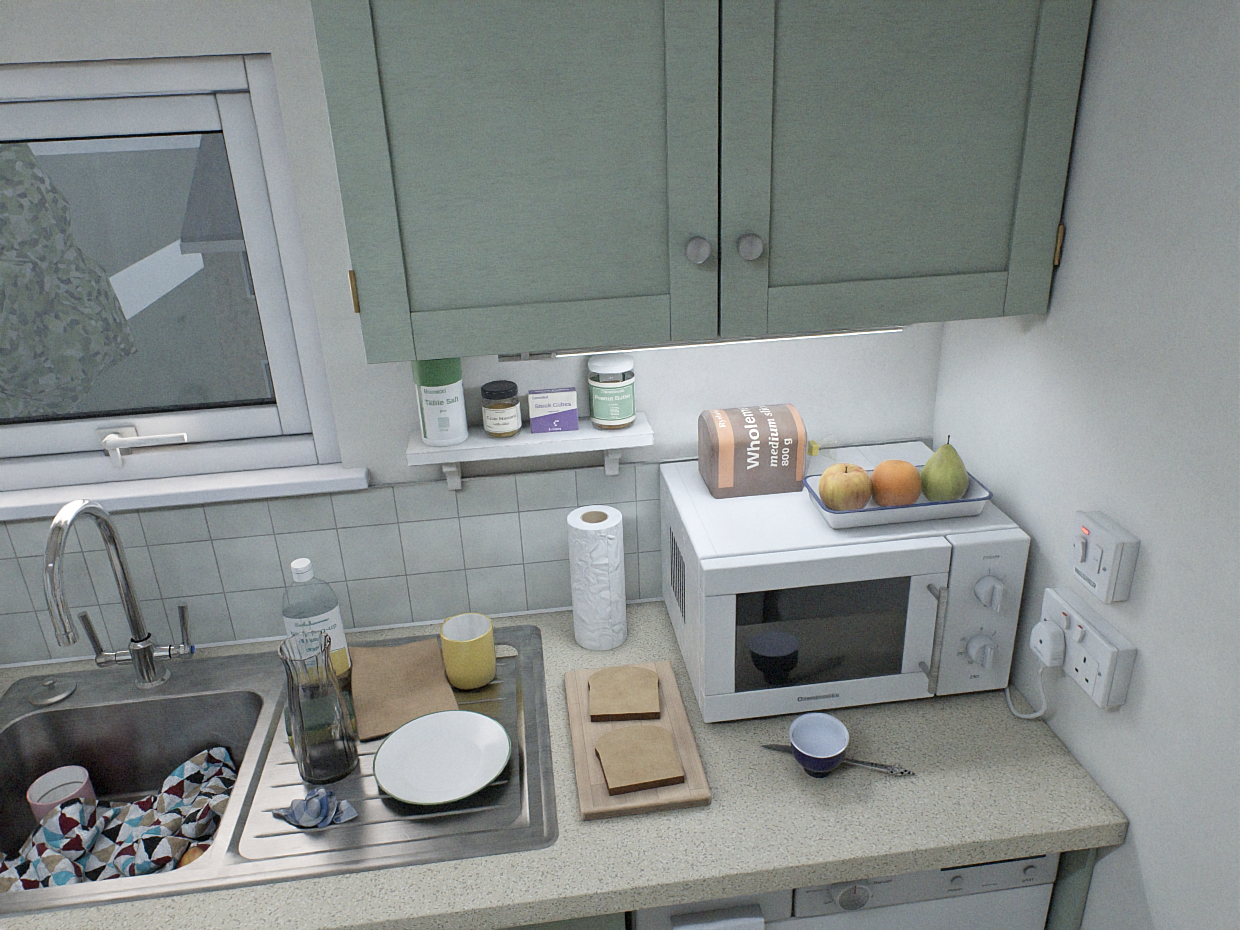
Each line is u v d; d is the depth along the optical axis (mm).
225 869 1121
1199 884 1024
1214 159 913
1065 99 1097
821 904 1232
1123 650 1093
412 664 1491
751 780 1226
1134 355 1056
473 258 1090
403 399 1452
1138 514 1073
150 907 1076
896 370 1540
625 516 1572
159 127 1306
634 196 1086
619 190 1081
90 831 1335
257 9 1219
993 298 1185
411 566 1558
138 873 1270
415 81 1008
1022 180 1129
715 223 1102
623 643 1528
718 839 1136
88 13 1197
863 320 1174
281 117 1301
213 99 1301
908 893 1245
